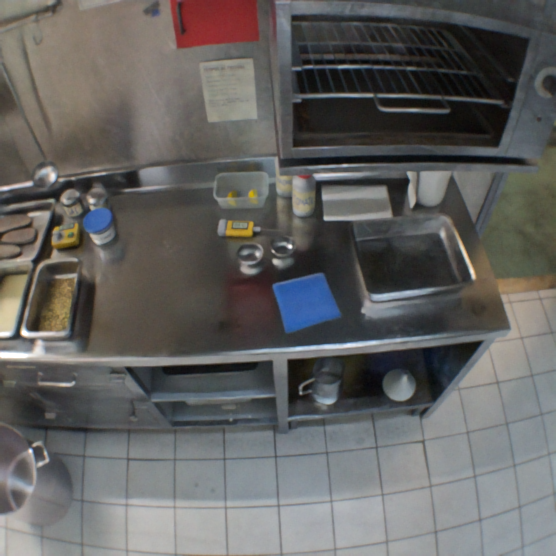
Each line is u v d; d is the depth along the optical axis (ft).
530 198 8.756
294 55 2.533
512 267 7.709
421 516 5.348
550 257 7.813
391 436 6.087
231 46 3.632
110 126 4.233
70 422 5.595
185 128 4.346
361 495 5.612
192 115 4.221
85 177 4.658
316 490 5.693
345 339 3.779
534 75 2.331
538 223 8.332
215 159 4.665
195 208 4.713
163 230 4.552
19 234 4.546
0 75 3.478
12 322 3.865
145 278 4.213
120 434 6.212
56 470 5.320
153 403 4.952
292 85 2.684
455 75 3.353
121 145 4.449
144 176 4.735
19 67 3.463
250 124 4.363
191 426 5.708
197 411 5.830
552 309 7.132
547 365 6.513
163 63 3.710
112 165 4.657
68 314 3.973
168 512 5.533
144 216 4.679
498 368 6.576
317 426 6.241
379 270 4.173
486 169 3.032
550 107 2.533
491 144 2.902
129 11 3.224
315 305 3.961
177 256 4.351
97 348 3.790
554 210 8.550
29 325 3.753
